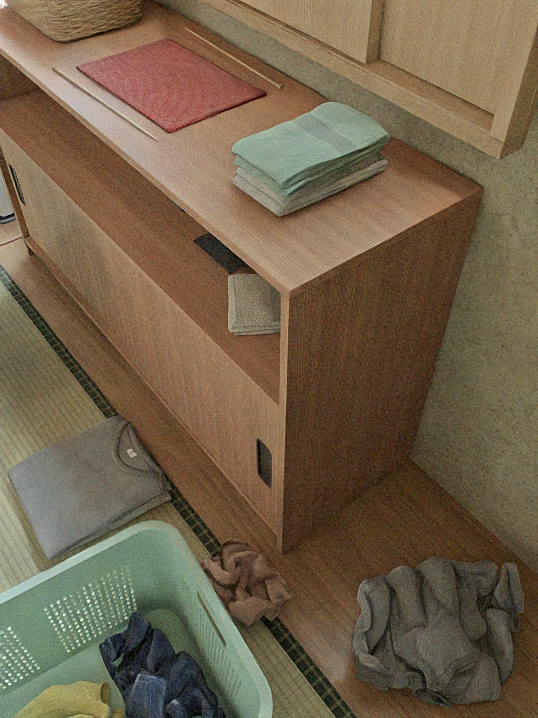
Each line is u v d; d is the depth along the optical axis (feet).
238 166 3.267
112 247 4.252
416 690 3.749
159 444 4.946
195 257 4.046
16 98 5.404
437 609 3.885
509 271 3.289
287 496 3.860
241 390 3.597
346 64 3.308
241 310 3.529
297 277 2.712
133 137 3.452
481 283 3.479
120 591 3.791
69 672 3.857
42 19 4.175
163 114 3.587
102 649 3.654
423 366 3.967
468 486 4.431
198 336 3.744
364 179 3.177
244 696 3.300
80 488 4.500
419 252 3.124
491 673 3.677
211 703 3.509
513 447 3.879
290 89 3.809
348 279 2.879
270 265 2.762
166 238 4.171
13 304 5.965
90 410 5.160
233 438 4.077
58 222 5.234
